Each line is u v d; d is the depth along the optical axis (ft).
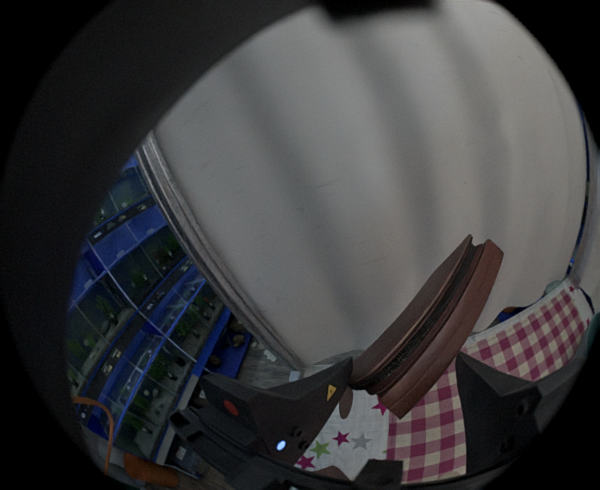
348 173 0.685
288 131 0.639
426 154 0.576
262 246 0.965
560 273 0.537
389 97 0.520
